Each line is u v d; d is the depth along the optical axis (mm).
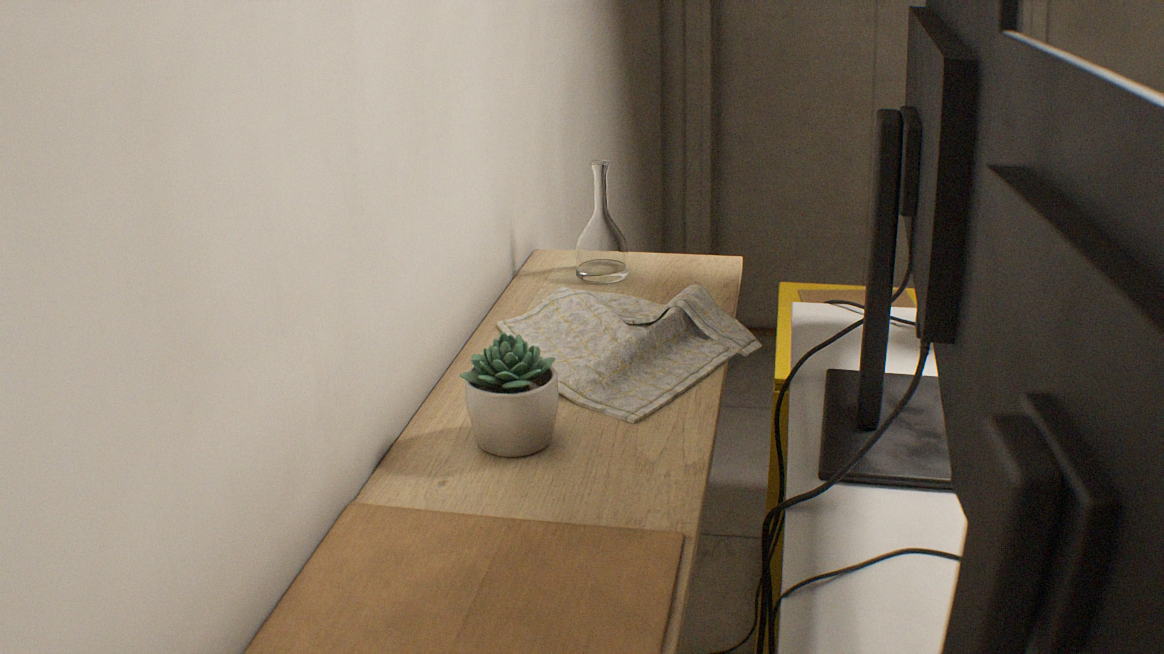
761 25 2789
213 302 622
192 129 582
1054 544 400
